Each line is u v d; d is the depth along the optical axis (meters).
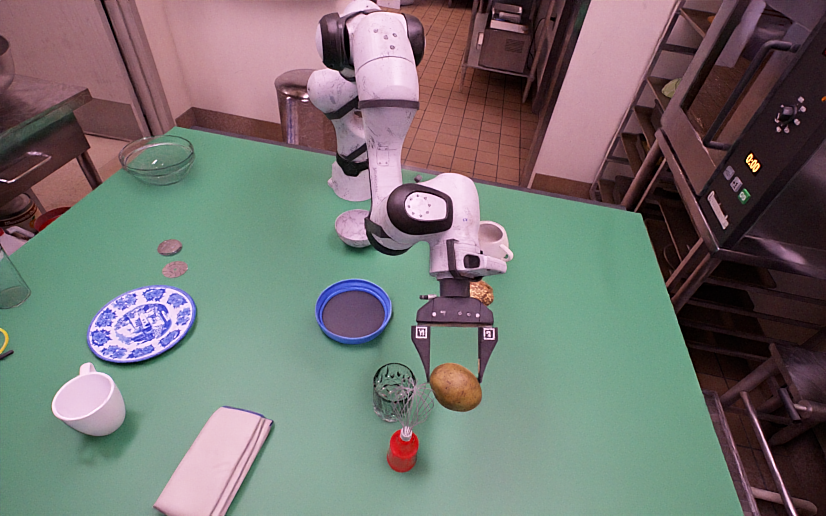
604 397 0.949
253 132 2.874
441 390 0.662
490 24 3.529
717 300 1.610
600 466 0.838
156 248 1.119
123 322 0.943
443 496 0.769
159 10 2.390
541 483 0.803
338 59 0.808
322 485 0.760
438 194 0.689
